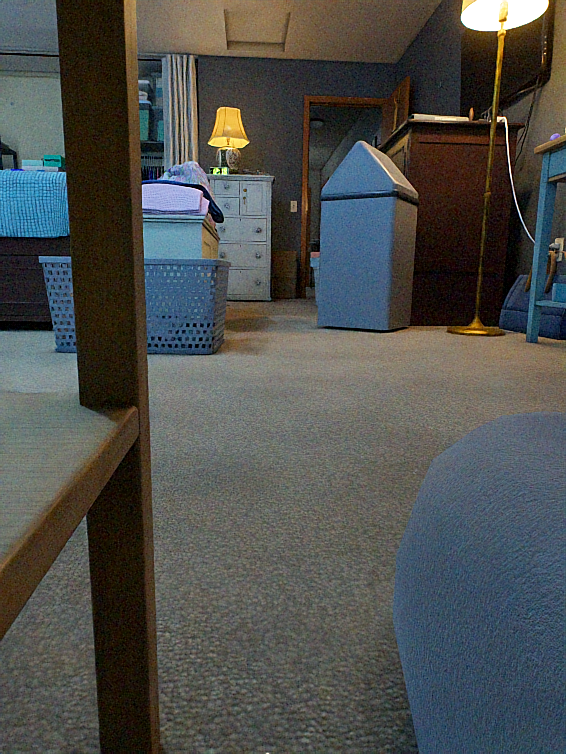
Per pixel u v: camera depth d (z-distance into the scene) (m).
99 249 0.208
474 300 2.695
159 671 0.332
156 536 0.502
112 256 0.209
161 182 2.176
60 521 0.130
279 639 0.363
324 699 0.312
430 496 0.251
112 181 0.203
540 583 0.159
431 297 2.678
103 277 0.210
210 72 5.202
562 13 2.510
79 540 0.492
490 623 0.169
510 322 2.510
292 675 0.331
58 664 0.337
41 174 2.025
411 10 4.233
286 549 0.482
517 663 0.152
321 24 4.494
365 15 4.327
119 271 0.210
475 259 2.649
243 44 5.036
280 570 0.448
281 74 5.248
